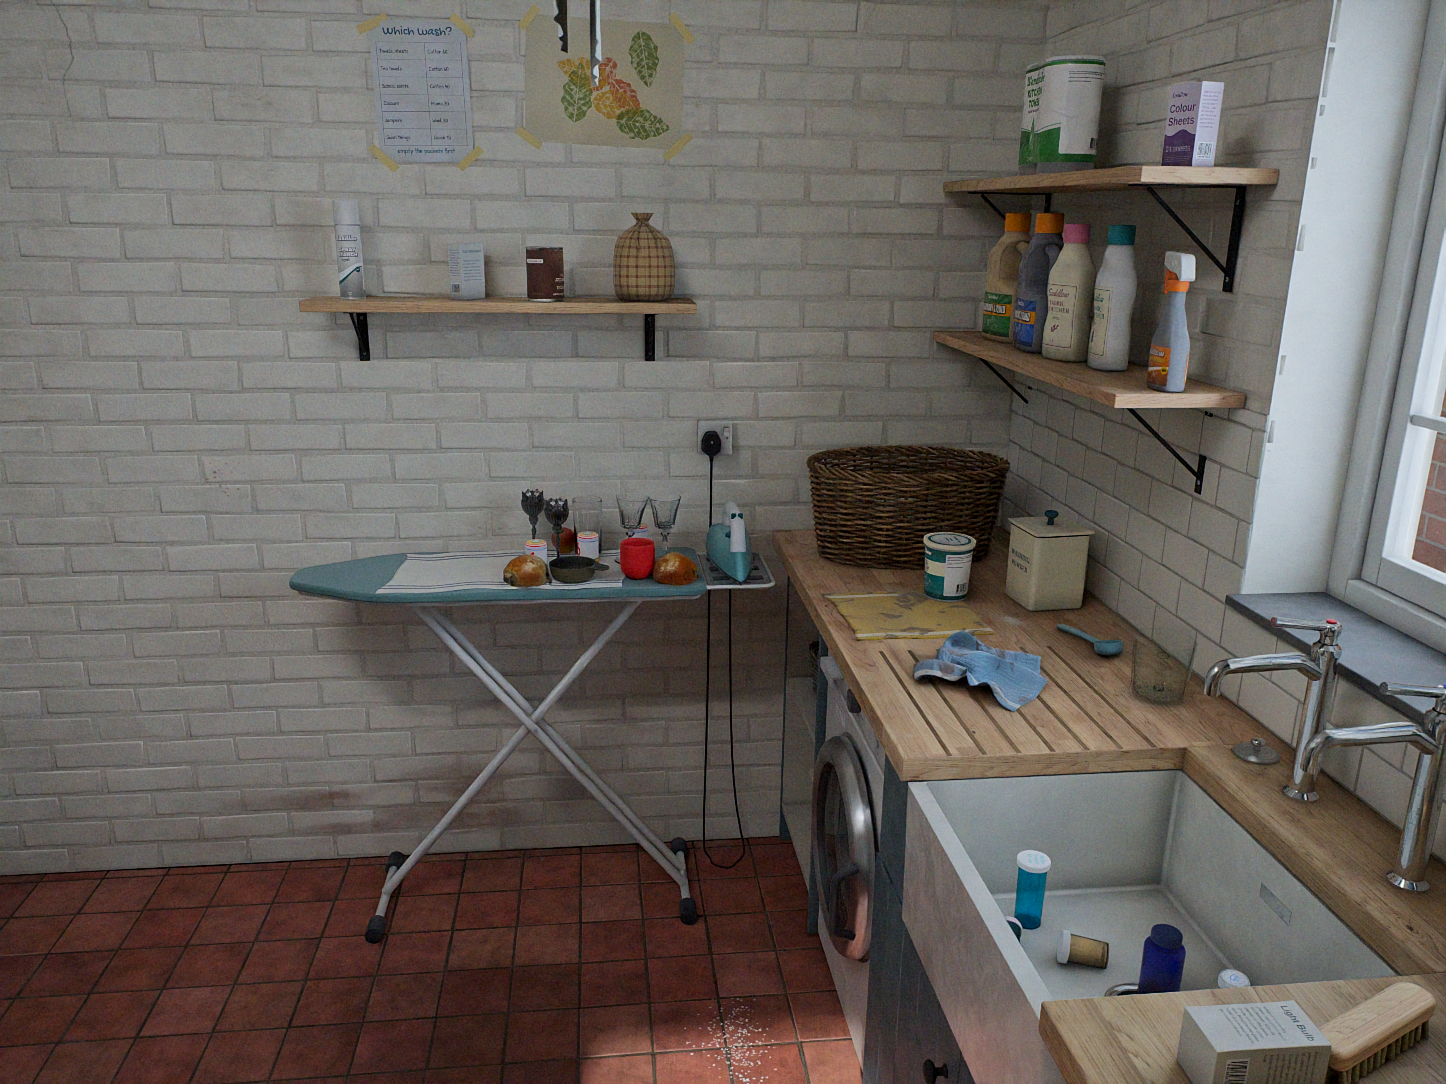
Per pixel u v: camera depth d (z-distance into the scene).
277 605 2.809
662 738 3.042
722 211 2.662
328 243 2.581
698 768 3.083
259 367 2.639
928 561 2.374
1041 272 2.346
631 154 2.600
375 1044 2.359
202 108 2.468
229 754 2.908
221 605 2.793
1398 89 1.666
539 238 2.631
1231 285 1.886
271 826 2.979
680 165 2.622
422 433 2.728
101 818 2.918
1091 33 2.403
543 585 2.519
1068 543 2.294
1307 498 1.842
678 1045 2.371
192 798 2.931
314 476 2.727
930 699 1.898
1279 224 1.760
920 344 2.812
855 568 2.596
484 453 2.763
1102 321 2.084
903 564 2.586
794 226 2.693
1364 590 1.797
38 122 2.438
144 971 2.573
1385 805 1.536
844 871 2.097
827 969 2.617
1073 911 1.741
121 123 2.458
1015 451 2.861
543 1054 2.339
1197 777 1.710
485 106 2.534
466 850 3.070
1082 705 1.884
